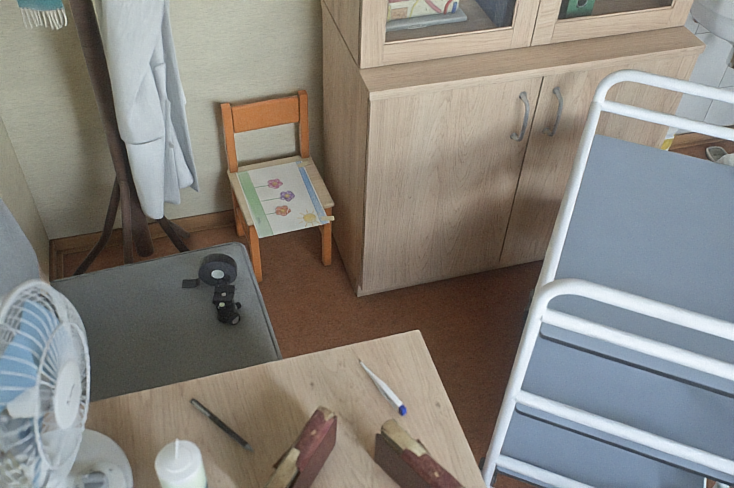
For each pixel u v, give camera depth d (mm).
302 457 1022
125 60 1516
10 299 817
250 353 1580
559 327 1349
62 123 2113
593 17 1893
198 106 2203
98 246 2133
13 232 1479
